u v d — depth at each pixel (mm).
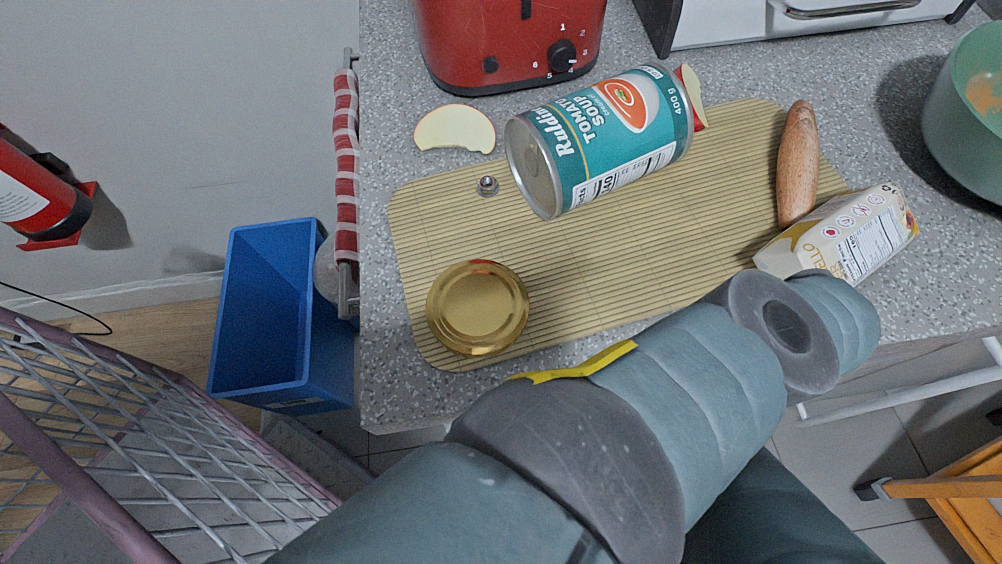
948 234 330
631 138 289
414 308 307
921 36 429
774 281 59
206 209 996
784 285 59
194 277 1223
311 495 554
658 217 337
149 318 1289
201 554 576
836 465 1081
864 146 369
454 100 402
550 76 391
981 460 895
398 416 279
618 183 309
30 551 582
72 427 1155
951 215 338
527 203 345
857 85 401
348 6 654
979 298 307
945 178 353
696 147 367
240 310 999
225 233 1082
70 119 749
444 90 408
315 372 930
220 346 909
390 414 280
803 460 1087
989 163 294
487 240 330
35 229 777
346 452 1025
